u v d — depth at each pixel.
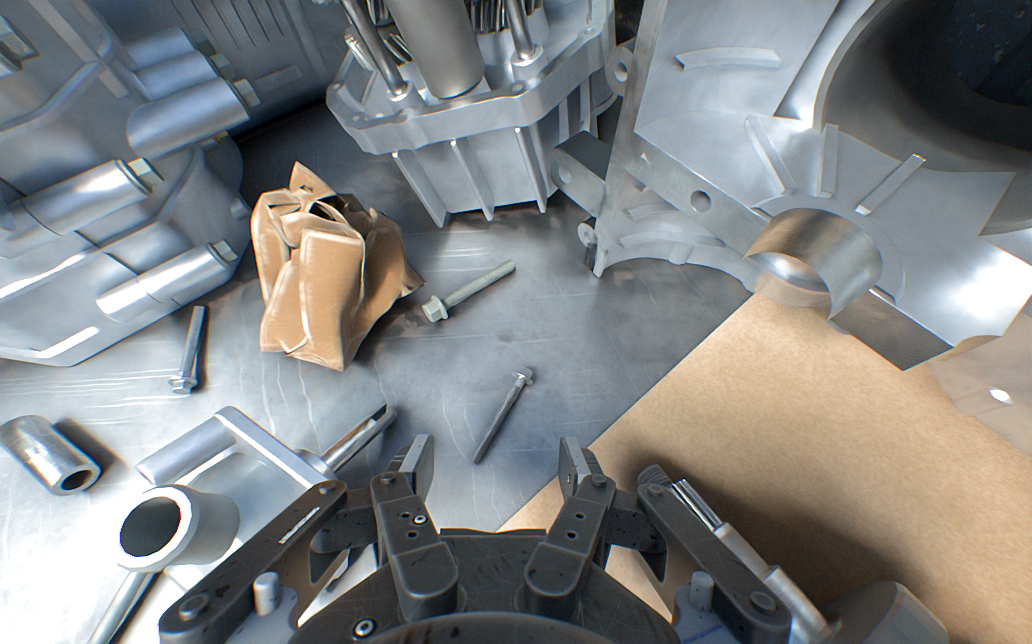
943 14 0.209
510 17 0.201
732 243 0.179
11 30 0.144
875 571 0.201
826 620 0.155
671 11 0.145
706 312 0.270
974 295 0.144
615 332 0.263
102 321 0.246
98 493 0.218
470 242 0.297
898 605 0.133
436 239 0.298
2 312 0.212
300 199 0.210
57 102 0.176
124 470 0.223
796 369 0.250
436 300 0.254
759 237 0.169
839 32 0.160
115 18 0.253
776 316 0.267
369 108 0.274
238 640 0.086
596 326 0.265
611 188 0.218
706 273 0.285
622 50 0.165
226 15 0.285
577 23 0.252
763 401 0.241
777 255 0.247
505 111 0.211
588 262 0.280
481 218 0.308
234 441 0.162
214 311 0.270
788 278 0.249
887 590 0.149
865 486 0.219
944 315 0.140
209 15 0.279
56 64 0.177
